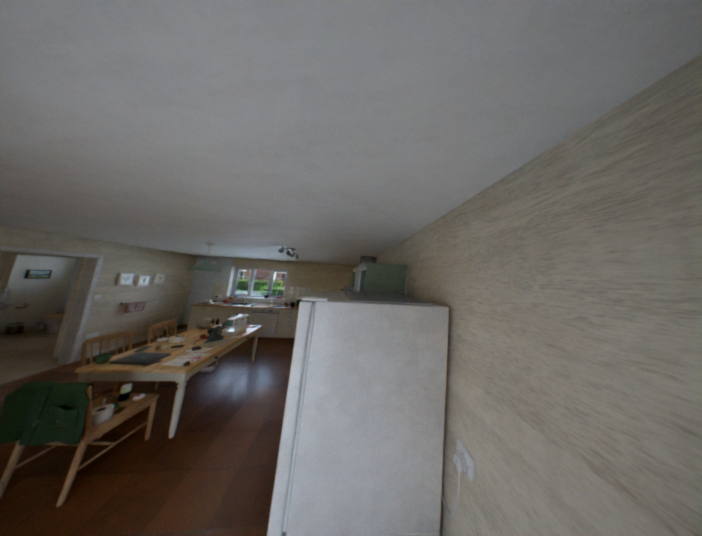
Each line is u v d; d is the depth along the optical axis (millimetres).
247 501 1140
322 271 4886
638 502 284
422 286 1132
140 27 281
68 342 2595
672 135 291
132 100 406
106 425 1238
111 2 256
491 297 605
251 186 777
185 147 552
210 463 1352
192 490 1181
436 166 574
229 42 293
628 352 311
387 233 1419
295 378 684
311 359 697
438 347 753
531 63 298
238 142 518
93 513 1045
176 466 1318
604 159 368
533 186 507
